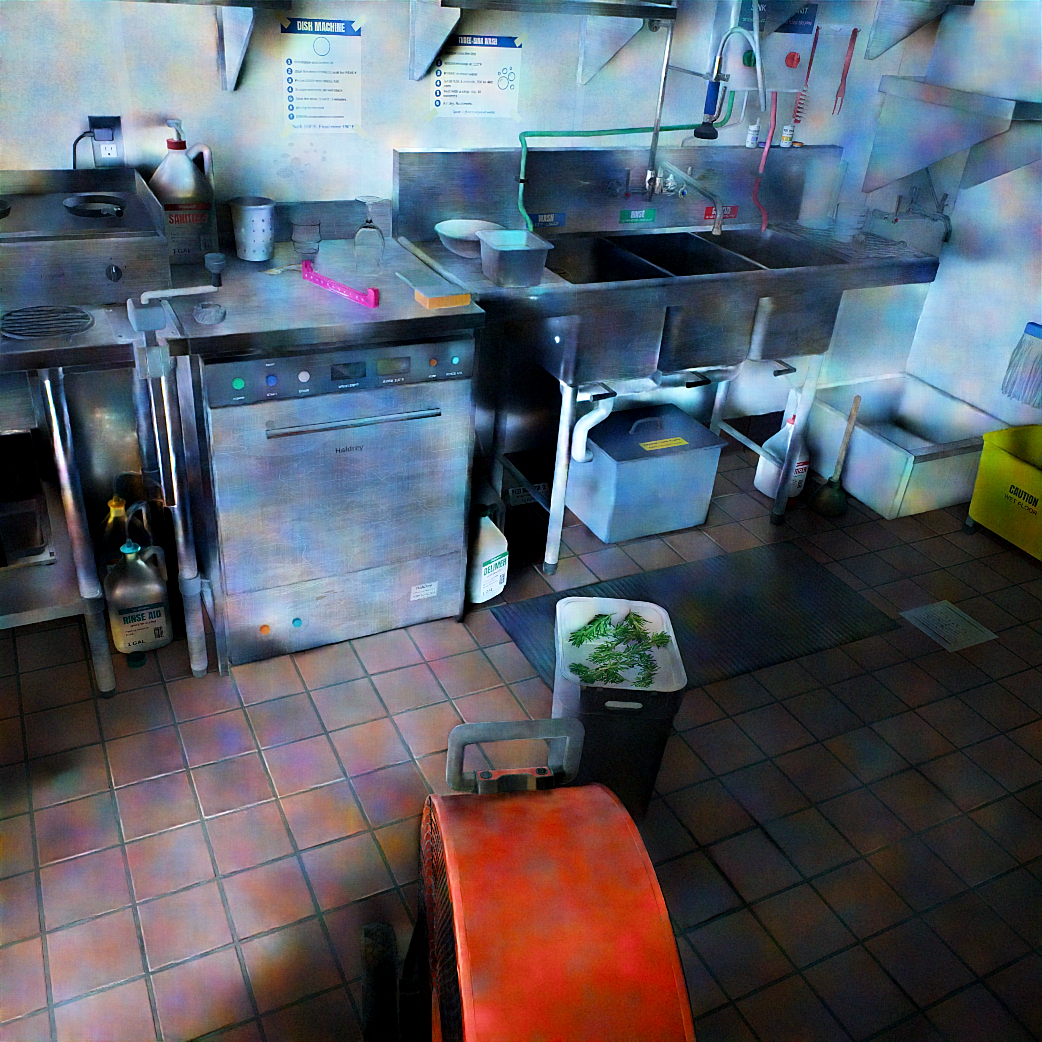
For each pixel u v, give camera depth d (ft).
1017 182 11.162
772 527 10.806
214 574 7.455
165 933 5.946
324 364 6.907
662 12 7.907
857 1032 5.749
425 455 7.681
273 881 6.327
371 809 6.906
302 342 6.772
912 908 6.552
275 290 7.331
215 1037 5.421
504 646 8.615
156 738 7.330
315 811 6.851
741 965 6.071
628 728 5.801
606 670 5.838
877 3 10.007
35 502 7.927
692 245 9.879
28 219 6.695
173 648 8.235
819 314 9.508
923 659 8.938
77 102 7.288
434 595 8.469
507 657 8.487
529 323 8.951
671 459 10.012
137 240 6.640
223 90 7.691
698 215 10.133
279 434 6.801
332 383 7.009
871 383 12.649
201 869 6.362
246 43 6.986
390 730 7.601
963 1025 5.842
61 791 6.824
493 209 9.062
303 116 8.031
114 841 6.497
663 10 7.902
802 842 6.961
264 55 7.698
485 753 7.474
